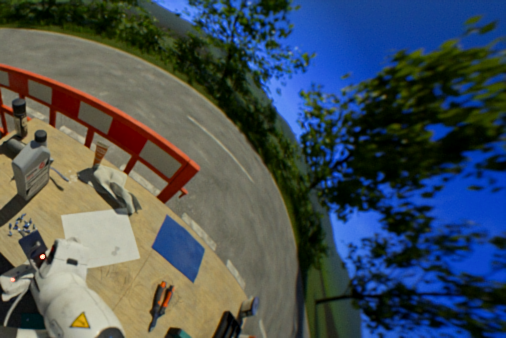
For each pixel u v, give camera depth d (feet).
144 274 1.956
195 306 1.706
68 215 2.303
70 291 0.733
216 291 1.741
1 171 2.621
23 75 3.433
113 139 3.140
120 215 2.293
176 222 2.232
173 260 2.003
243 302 1.486
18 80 3.655
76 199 2.405
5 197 2.431
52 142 2.867
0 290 4.571
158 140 2.442
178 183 2.642
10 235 2.204
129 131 2.753
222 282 1.782
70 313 0.620
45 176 2.310
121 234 2.181
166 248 2.079
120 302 1.834
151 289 1.871
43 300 0.814
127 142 2.948
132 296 1.854
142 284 1.906
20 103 2.342
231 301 1.612
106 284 1.931
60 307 0.674
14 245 2.150
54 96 3.361
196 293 1.781
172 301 1.780
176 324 1.644
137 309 1.783
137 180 5.953
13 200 2.409
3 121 5.554
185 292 1.808
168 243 2.106
